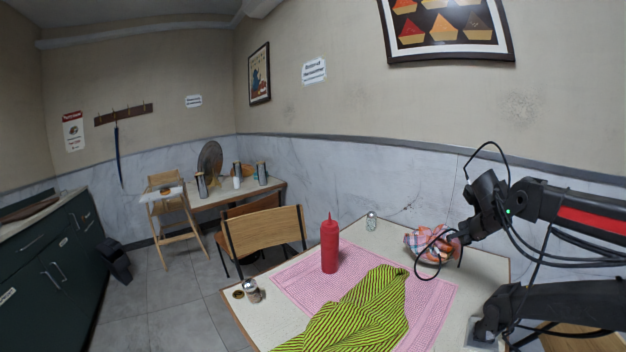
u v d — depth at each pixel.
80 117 0.777
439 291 0.353
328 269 0.497
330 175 1.041
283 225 0.878
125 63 1.035
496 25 0.243
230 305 0.381
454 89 0.468
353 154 0.888
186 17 1.341
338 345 0.259
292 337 0.299
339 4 0.699
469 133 0.464
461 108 0.467
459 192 0.527
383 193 0.797
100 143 1.026
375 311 0.333
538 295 0.083
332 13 0.751
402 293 0.375
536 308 0.077
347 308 0.357
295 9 0.939
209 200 1.089
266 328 0.321
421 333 0.248
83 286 0.420
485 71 0.354
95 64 0.758
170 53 1.386
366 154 0.830
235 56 1.833
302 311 0.378
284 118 1.274
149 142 1.469
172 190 1.284
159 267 1.239
